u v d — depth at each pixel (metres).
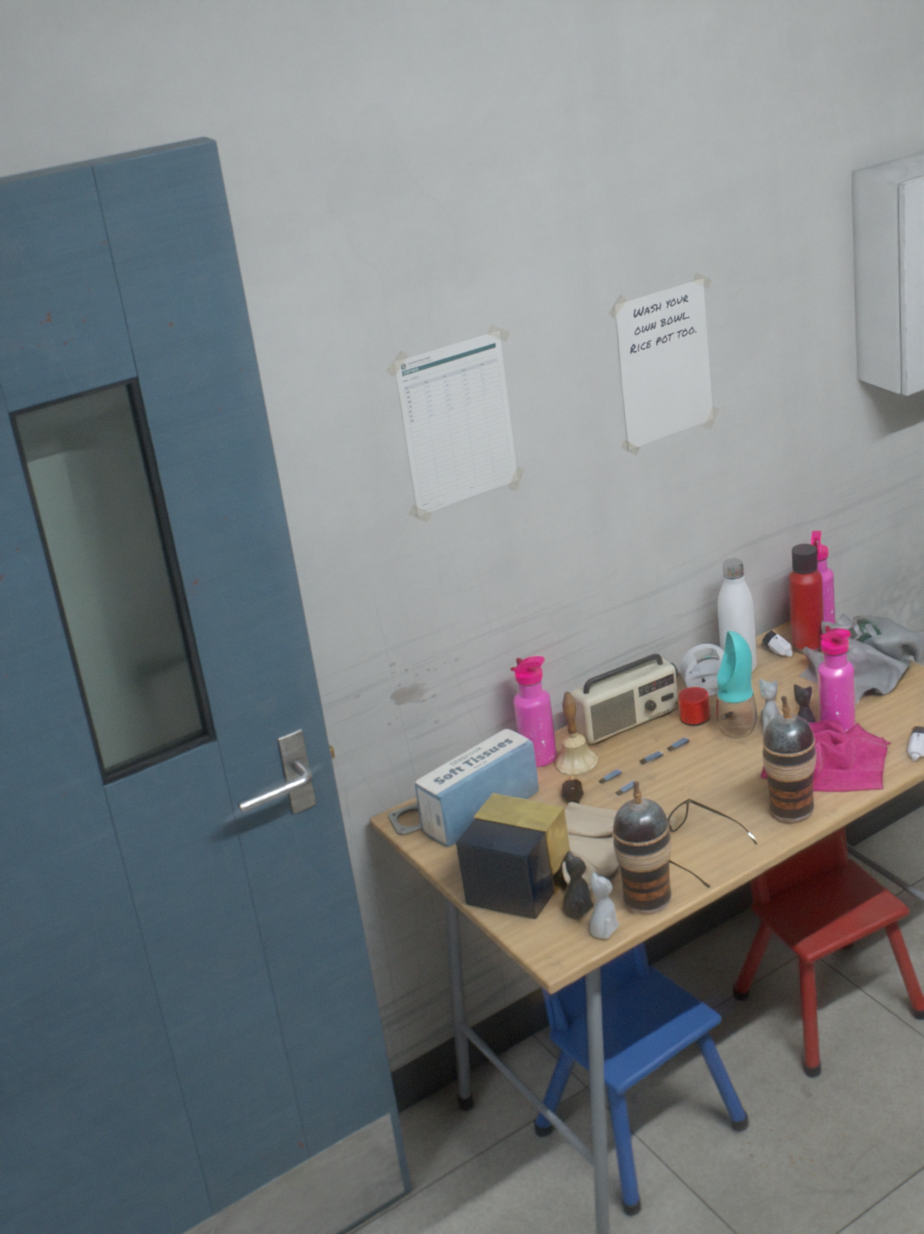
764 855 2.903
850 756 3.112
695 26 3.042
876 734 3.223
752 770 3.137
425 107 2.741
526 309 2.985
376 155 2.710
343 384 2.793
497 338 2.962
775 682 3.209
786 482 3.536
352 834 3.075
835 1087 3.348
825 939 3.341
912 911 3.820
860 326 3.520
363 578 2.929
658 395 3.239
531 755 3.070
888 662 3.368
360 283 2.758
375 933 3.177
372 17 2.637
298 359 2.726
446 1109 3.352
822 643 3.168
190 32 2.461
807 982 3.348
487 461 3.024
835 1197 3.102
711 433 3.358
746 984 3.562
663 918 2.767
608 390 3.157
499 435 3.025
